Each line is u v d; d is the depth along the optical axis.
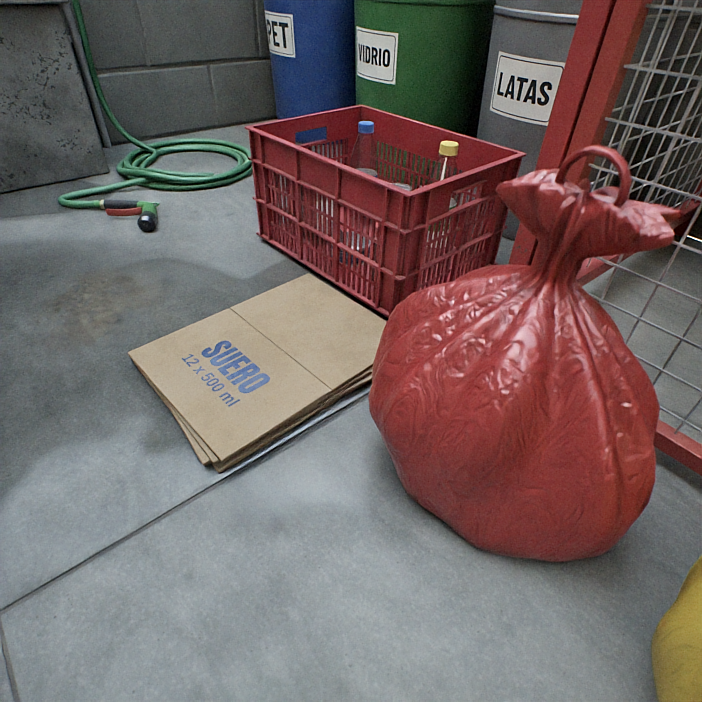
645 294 0.943
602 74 0.480
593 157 0.535
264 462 0.597
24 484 0.561
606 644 0.450
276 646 0.438
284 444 0.627
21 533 0.514
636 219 0.339
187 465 0.590
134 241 1.037
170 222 1.116
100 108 1.465
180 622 0.451
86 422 0.637
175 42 1.504
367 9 1.127
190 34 1.520
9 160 1.179
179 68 1.552
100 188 1.218
